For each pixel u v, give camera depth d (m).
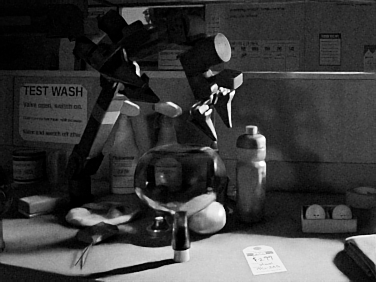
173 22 0.844
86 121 1.270
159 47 0.890
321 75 1.197
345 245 0.739
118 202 0.962
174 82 1.247
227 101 0.912
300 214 0.957
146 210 0.949
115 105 0.958
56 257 0.644
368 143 1.178
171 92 1.246
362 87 1.188
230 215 0.925
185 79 1.244
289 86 1.210
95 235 0.717
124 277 0.596
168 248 0.724
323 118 1.195
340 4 5.448
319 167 1.166
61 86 1.286
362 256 0.662
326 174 1.163
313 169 1.167
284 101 1.209
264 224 0.880
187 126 1.235
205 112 0.819
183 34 0.830
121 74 0.696
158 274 0.615
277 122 1.208
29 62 5.898
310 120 1.198
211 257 0.693
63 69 1.398
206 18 5.630
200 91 0.848
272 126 1.209
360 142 1.180
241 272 0.638
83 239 0.719
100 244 0.720
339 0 1.498
